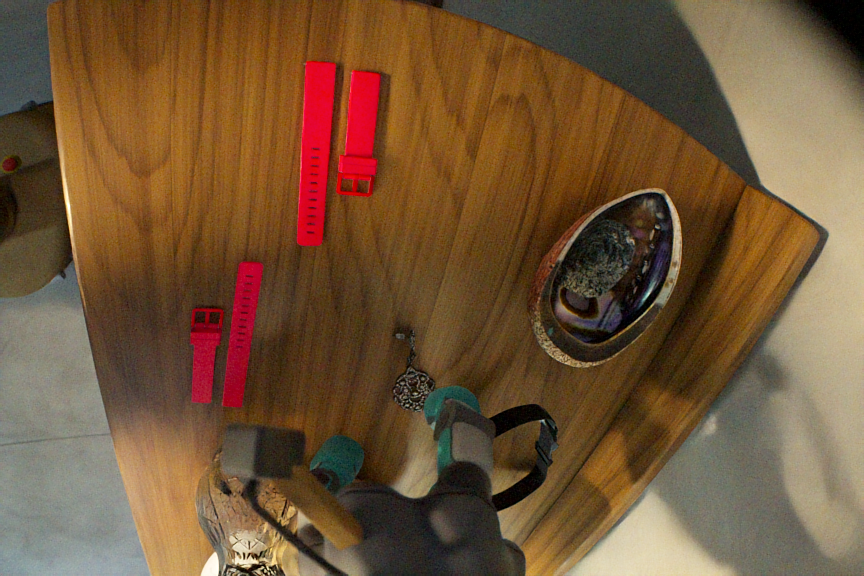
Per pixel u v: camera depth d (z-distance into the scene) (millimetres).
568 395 340
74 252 224
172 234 225
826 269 91
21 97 537
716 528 269
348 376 335
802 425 159
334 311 284
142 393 337
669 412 280
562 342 246
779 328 156
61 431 1604
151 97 141
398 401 356
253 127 165
